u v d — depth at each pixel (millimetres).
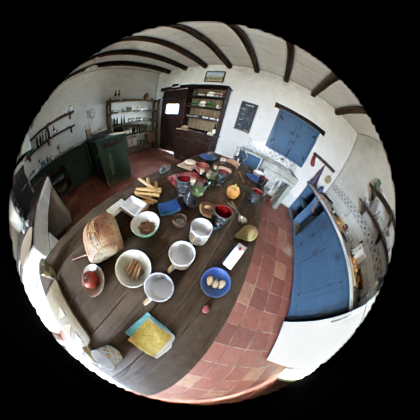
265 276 1061
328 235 755
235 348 460
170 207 484
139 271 276
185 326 209
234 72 886
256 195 577
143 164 2289
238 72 855
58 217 621
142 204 448
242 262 398
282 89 751
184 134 2105
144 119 2111
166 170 748
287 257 1290
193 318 233
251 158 1724
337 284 322
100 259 243
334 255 542
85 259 243
